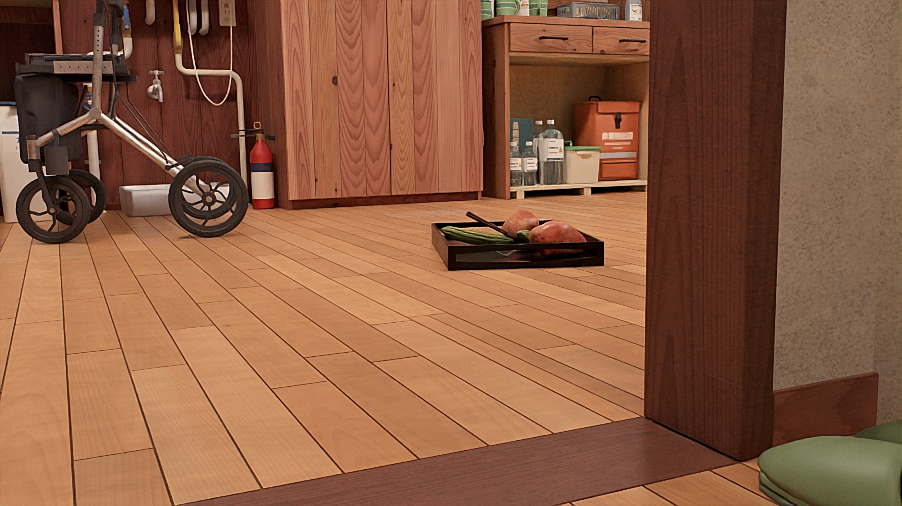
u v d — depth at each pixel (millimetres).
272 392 1026
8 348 1263
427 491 736
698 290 823
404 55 3617
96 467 801
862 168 827
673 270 855
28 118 2489
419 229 2737
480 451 826
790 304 807
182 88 3706
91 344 1279
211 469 792
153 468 797
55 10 3082
